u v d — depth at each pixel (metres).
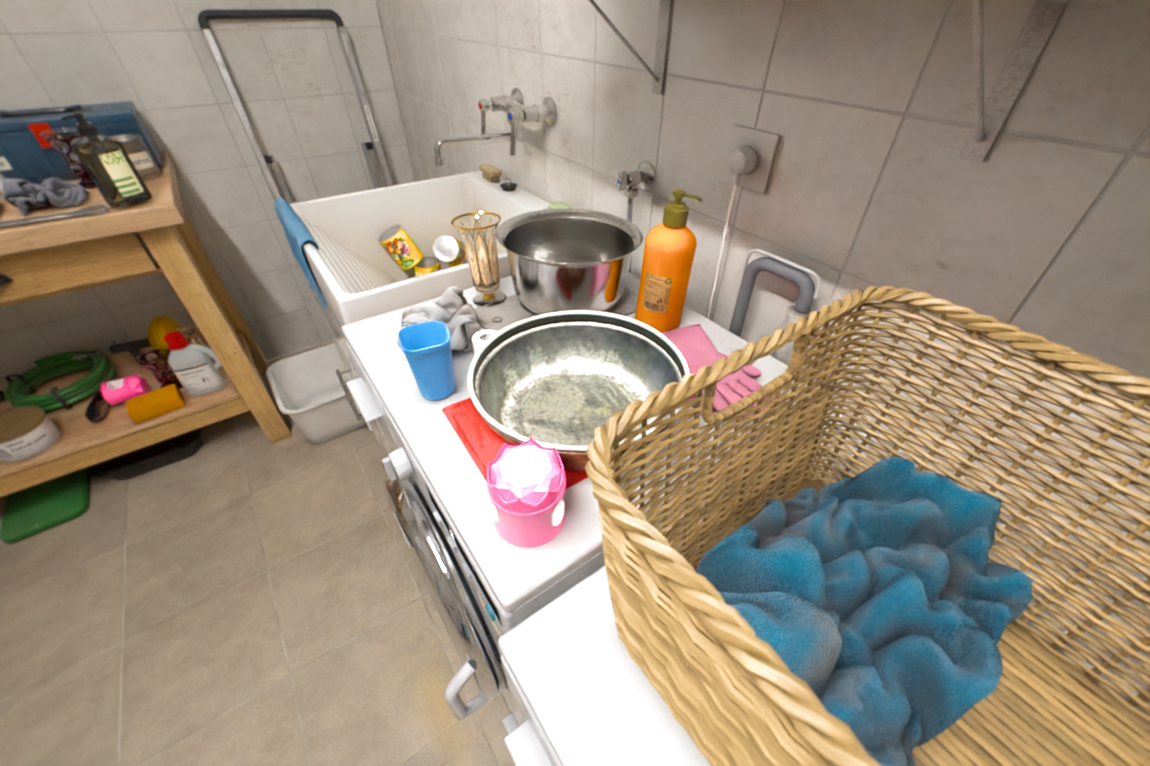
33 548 1.392
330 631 1.222
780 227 0.720
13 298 1.136
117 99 1.435
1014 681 0.396
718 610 0.201
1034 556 0.408
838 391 0.489
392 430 0.712
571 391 0.679
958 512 0.387
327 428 1.693
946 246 0.554
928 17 0.492
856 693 0.307
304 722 1.070
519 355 0.684
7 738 1.041
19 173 1.240
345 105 1.777
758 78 0.661
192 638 1.205
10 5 1.238
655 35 0.773
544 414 0.641
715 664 0.232
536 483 0.442
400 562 1.372
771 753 0.218
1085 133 0.433
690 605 0.219
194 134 1.576
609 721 0.376
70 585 1.308
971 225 0.528
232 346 1.468
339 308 0.834
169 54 1.448
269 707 1.092
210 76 1.525
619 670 0.404
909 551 0.390
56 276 1.159
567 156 1.094
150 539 1.420
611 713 0.380
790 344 0.735
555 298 0.759
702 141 0.776
